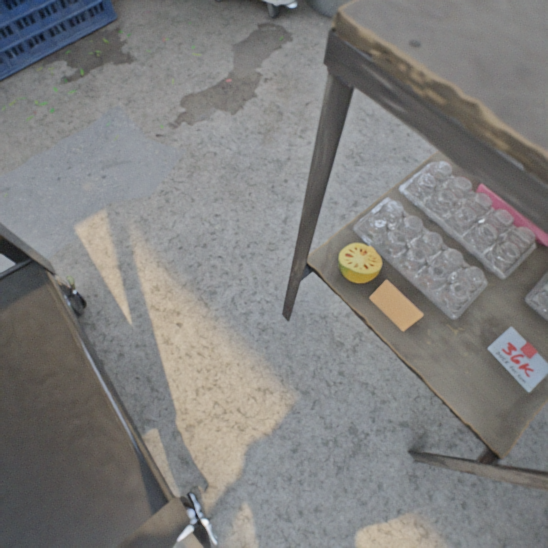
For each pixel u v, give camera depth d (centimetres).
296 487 80.9
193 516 70.6
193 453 83.2
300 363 92.1
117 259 102.6
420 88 24.0
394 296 63.1
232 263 102.9
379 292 65.1
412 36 24.6
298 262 63.8
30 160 116.2
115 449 65.8
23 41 127.0
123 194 111.4
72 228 106.1
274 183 114.3
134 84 131.2
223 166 116.6
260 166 116.9
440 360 63.1
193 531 68.1
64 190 111.5
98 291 98.6
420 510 79.5
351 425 86.4
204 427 85.5
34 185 112.1
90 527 60.8
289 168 116.9
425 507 79.7
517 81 23.0
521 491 81.3
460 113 22.8
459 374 62.2
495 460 57.9
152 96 128.8
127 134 121.1
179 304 97.7
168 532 53.1
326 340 94.6
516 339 61.6
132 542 42.1
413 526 78.2
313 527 77.8
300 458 83.3
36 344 73.2
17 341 73.4
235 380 90.1
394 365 92.3
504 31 25.1
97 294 98.3
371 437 85.4
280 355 92.8
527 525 78.6
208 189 112.9
